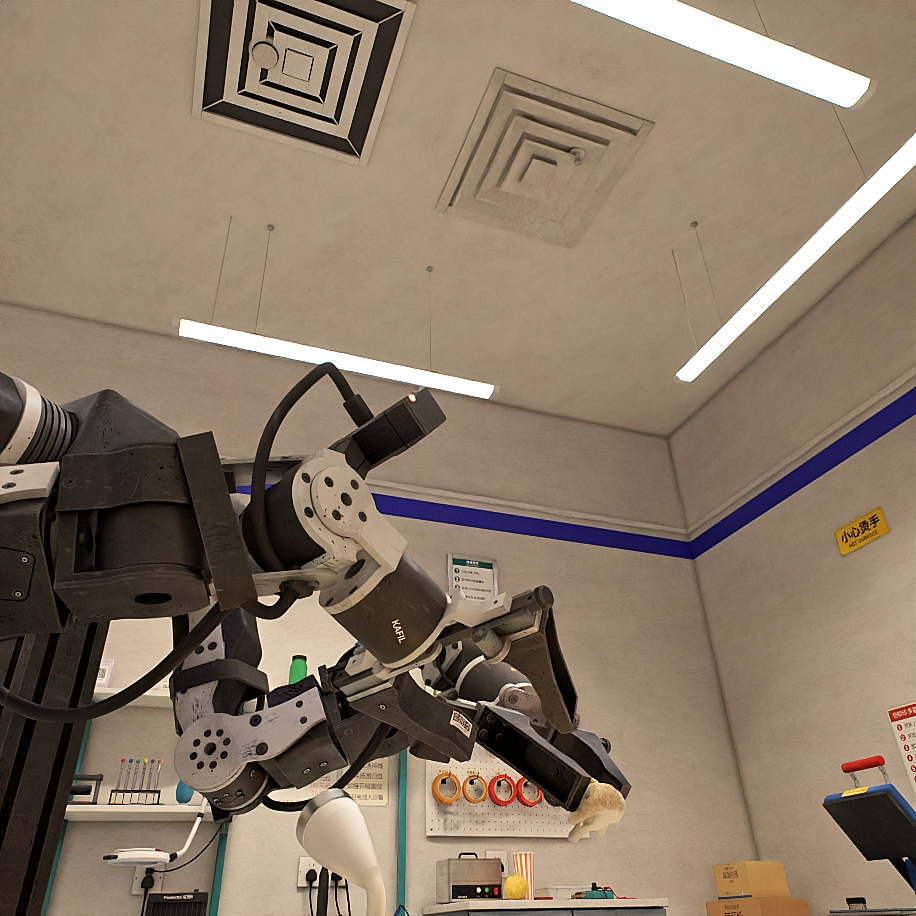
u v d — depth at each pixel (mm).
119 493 385
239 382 3525
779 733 3236
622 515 3946
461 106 2579
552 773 524
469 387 2910
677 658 3611
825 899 2905
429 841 2806
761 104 2611
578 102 2571
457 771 2957
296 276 3217
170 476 394
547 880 2886
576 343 3636
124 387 3303
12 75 2459
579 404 4062
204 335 2619
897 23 2399
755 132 2701
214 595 403
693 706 3507
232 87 2488
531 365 3769
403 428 451
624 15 1746
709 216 3010
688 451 4159
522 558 3586
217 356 3555
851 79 1903
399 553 425
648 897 2991
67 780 552
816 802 3008
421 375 2845
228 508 395
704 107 2612
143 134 2641
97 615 402
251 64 2422
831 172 2855
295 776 636
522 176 2821
